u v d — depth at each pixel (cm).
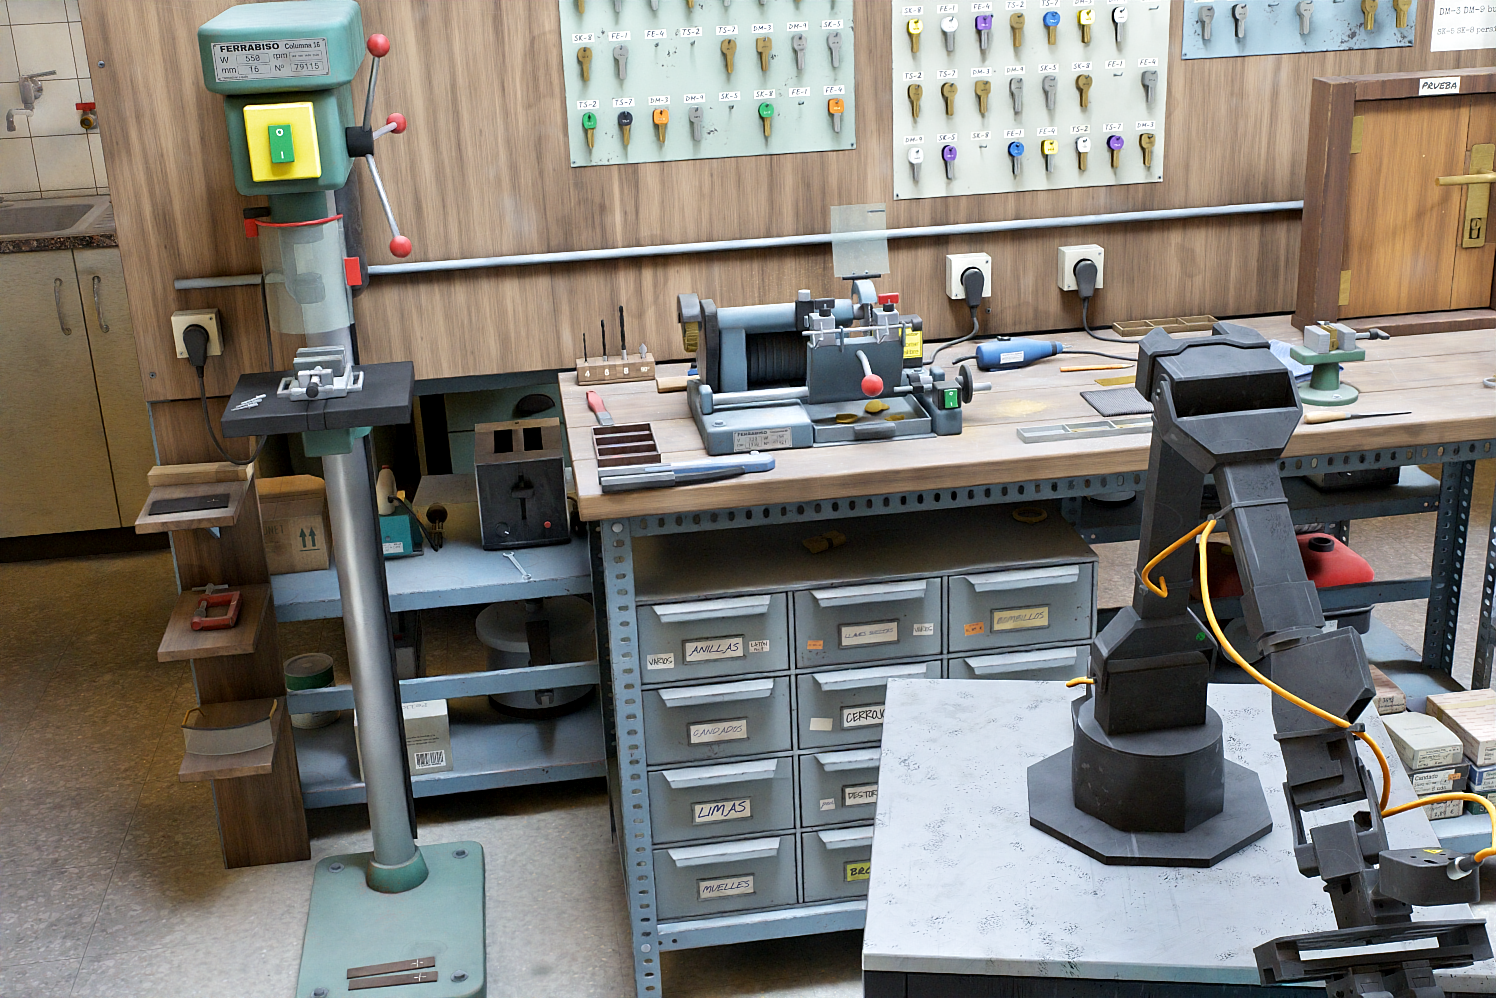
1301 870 114.4
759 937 271.7
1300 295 301.3
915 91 286.9
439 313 289.7
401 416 247.3
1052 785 154.9
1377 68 300.0
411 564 323.5
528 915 302.4
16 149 480.5
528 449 346.3
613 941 294.3
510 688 316.3
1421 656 356.1
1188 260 306.7
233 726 288.4
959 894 141.1
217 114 273.6
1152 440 138.2
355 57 246.7
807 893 272.7
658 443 258.9
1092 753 148.1
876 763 263.5
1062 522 273.5
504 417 464.9
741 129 286.8
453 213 284.4
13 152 480.6
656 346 297.3
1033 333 312.6
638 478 239.4
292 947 296.2
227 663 306.3
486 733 340.5
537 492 324.3
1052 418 262.8
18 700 388.9
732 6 279.8
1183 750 145.2
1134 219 300.9
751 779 261.1
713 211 290.9
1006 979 133.6
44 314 440.5
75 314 441.7
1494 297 302.0
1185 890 140.4
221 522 271.5
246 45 230.9
